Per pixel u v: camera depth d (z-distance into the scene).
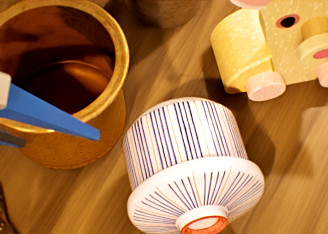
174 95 0.567
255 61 0.529
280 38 0.500
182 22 0.598
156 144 0.453
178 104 0.464
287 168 0.535
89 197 0.526
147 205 0.445
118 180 0.533
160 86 0.571
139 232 0.513
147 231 0.478
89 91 0.567
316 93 0.566
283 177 0.532
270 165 0.537
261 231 0.512
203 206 0.448
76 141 0.490
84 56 0.554
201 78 0.574
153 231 0.476
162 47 0.589
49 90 0.568
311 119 0.555
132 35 0.595
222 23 0.558
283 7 0.464
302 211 0.519
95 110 0.454
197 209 0.448
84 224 0.516
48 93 0.567
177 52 0.587
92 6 0.493
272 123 0.554
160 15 0.583
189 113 0.460
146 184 0.438
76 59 0.562
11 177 0.535
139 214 0.454
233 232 0.512
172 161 0.441
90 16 0.493
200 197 0.441
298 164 0.537
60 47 0.545
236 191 0.450
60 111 0.336
